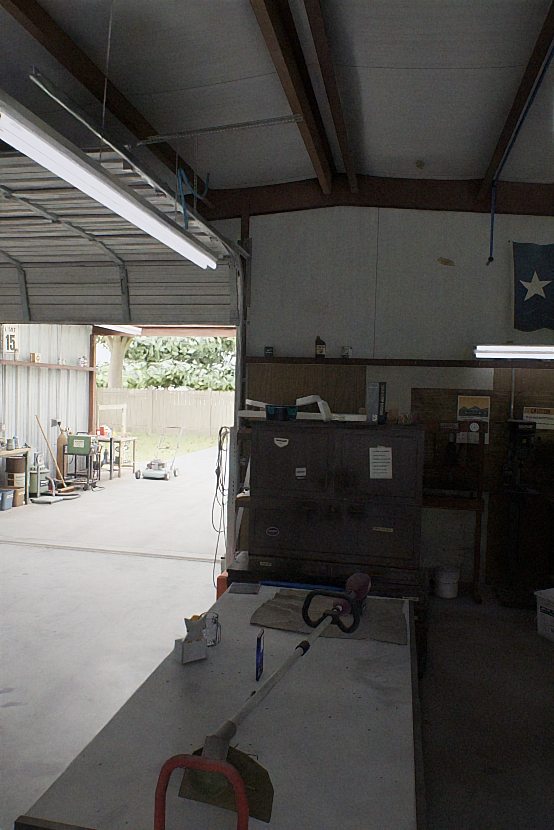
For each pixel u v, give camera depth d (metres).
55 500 9.217
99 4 3.318
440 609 5.131
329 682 2.201
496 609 5.171
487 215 5.915
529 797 2.746
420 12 3.341
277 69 3.766
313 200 6.141
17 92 4.186
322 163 5.429
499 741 3.186
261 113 4.659
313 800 1.563
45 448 10.578
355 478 3.872
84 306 6.473
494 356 5.593
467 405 5.791
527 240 5.842
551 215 5.742
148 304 6.330
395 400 5.937
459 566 5.858
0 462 9.396
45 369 10.492
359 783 1.636
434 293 6.033
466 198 5.840
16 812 2.552
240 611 2.881
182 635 4.432
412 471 3.798
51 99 4.309
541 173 5.445
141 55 3.822
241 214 6.199
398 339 6.121
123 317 6.396
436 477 5.878
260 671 2.221
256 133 4.980
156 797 1.331
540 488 5.687
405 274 6.080
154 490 10.640
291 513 3.964
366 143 5.228
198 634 2.345
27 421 10.016
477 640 4.500
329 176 5.939
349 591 2.729
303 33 3.736
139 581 5.634
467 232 5.955
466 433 5.795
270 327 6.387
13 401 9.657
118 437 12.182
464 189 5.842
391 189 5.981
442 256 6.007
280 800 1.559
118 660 3.997
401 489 3.815
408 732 1.891
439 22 3.414
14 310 6.678
